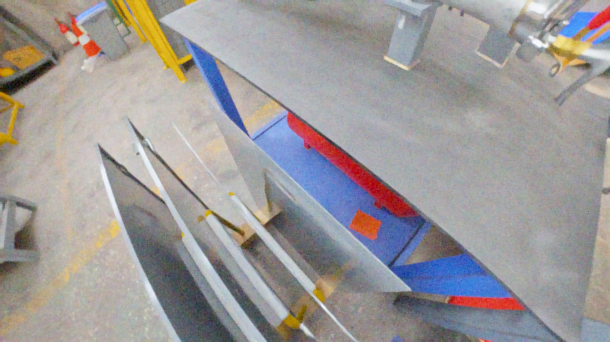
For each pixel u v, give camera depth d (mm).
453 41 312
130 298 807
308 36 329
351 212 758
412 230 712
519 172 191
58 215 1027
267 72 287
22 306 765
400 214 612
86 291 815
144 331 741
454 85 257
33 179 1195
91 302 791
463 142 213
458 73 269
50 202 1078
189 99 1391
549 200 172
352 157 214
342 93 257
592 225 152
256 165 404
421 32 226
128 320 761
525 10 120
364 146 217
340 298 782
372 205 765
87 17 1419
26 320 734
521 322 220
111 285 833
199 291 378
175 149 1185
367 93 255
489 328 275
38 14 2011
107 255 903
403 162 205
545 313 125
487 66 278
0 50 1988
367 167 205
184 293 316
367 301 769
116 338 719
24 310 756
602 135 207
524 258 151
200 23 395
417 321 718
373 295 778
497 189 184
